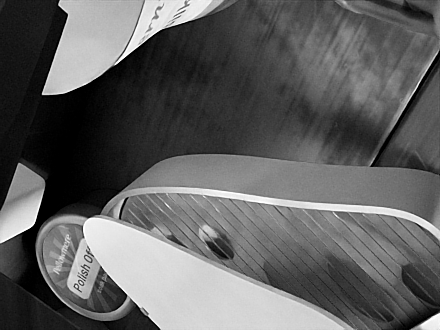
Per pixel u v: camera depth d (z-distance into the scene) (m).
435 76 0.317
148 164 0.405
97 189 0.429
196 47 0.362
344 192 0.274
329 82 0.339
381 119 0.335
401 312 0.289
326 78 0.339
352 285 0.293
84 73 0.229
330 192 0.276
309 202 0.272
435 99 0.321
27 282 0.476
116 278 0.326
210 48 0.359
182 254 0.264
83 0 0.207
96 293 0.414
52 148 0.399
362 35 0.323
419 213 0.257
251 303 0.252
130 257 0.299
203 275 0.264
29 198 0.152
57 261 0.417
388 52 0.321
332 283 0.297
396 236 0.276
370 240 0.281
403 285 0.283
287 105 0.353
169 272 0.283
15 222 0.153
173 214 0.319
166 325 0.322
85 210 0.400
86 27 0.213
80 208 0.402
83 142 0.419
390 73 0.325
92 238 0.314
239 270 0.316
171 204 0.317
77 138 0.420
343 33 0.327
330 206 0.269
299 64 0.342
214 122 0.375
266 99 0.357
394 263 0.281
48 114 0.374
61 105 0.381
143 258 0.291
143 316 0.455
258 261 0.309
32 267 0.470
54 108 0.376
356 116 0.340
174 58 0.370
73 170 0.431
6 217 0.149
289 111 0.354
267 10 0.338
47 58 0.081
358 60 0.329
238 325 0.271
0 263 0.424
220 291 0.263
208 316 0.284
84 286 0.416
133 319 0.460
